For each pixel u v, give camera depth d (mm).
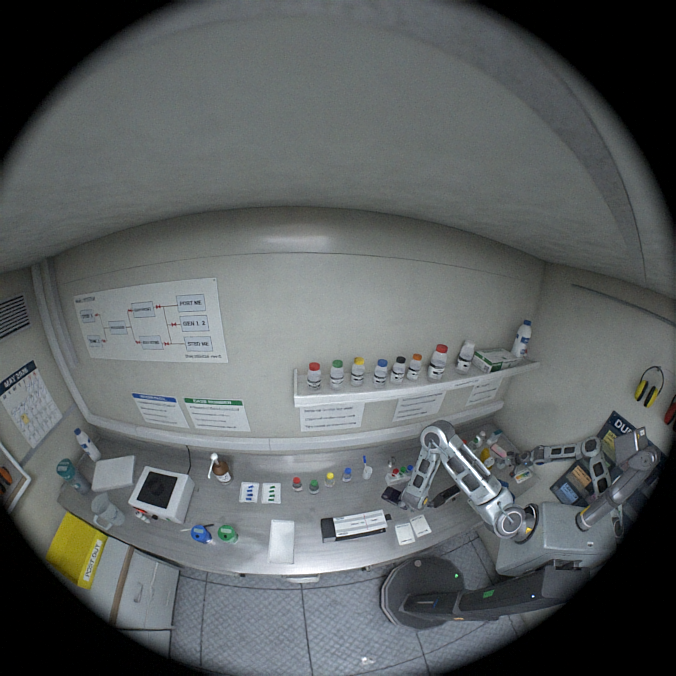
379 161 235
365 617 480
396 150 194
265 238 583
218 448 900
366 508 732
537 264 733
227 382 754
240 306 652
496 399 1074
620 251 143
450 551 854
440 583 539
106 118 52
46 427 394
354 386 717
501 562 211
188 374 720
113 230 438
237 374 746
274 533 600
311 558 507
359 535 601
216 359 708
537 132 67
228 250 580
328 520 611
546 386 755
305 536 601
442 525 588
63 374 582
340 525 589
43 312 445
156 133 109
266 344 715
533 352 872
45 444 351
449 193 310
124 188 202
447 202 368
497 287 750
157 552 366
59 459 410
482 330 826
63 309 505
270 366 750
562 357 665
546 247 456
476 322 802
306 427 889
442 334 797
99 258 486
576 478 391
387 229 615
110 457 703
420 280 696
